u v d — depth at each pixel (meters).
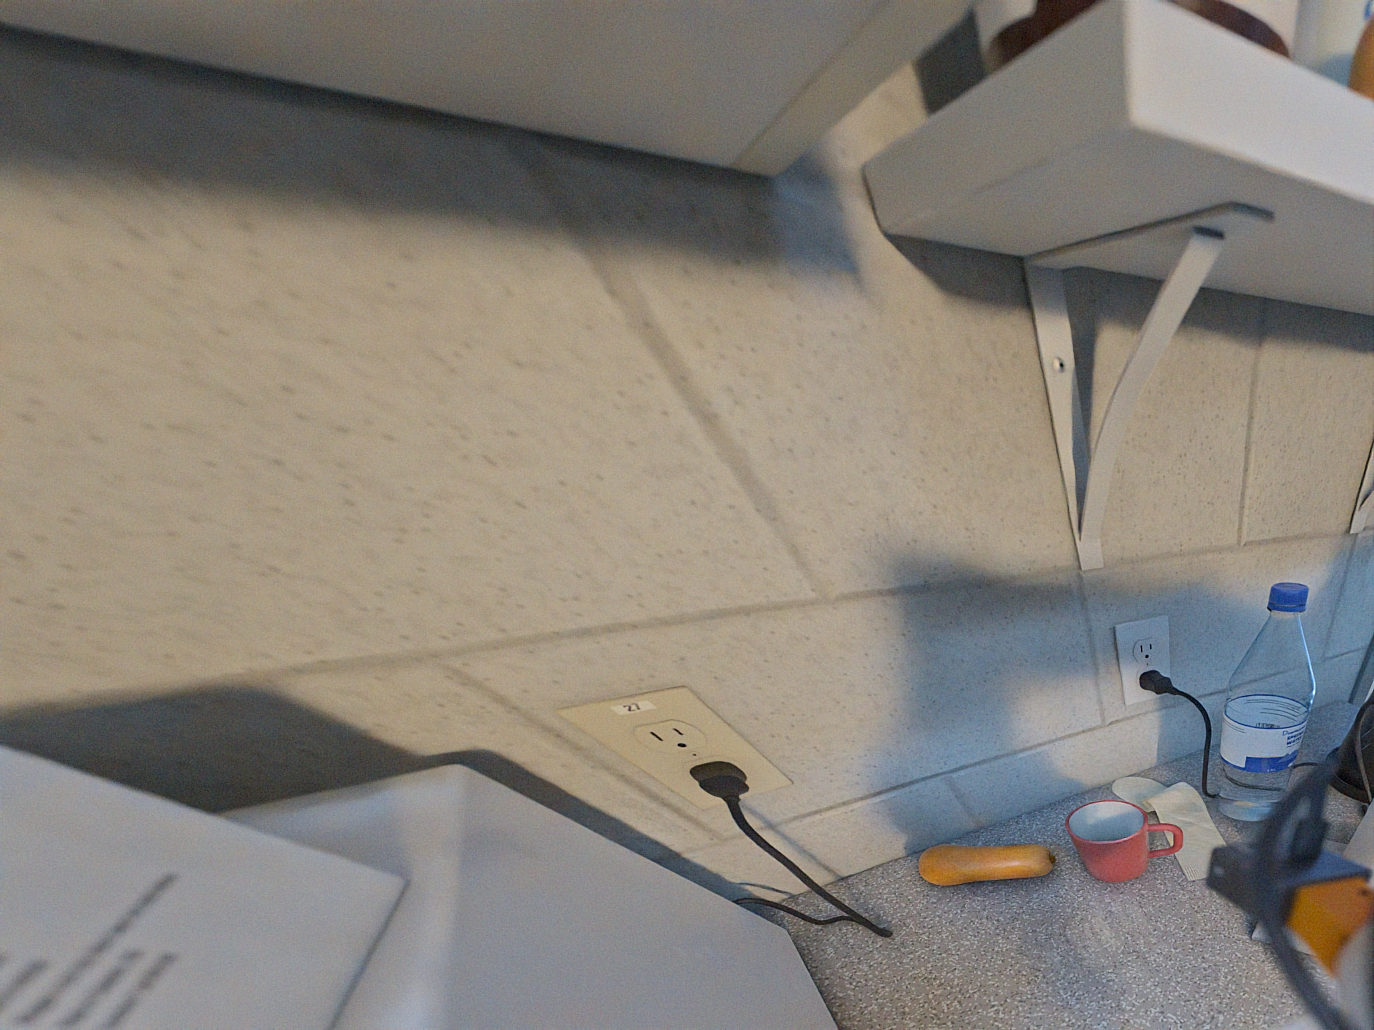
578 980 0.203
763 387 0.253
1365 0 0.206
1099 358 0.323
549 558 0.253
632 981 0.230
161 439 0.182
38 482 0.175
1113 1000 0.417
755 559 0.299
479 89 0.155
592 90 0.154
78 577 0.191
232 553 0.205
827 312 0.247
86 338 0.164
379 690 0.253
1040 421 0.330
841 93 0.151
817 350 0.254
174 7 0.124
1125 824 0.519
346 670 0.243
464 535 0.234
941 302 0.266
